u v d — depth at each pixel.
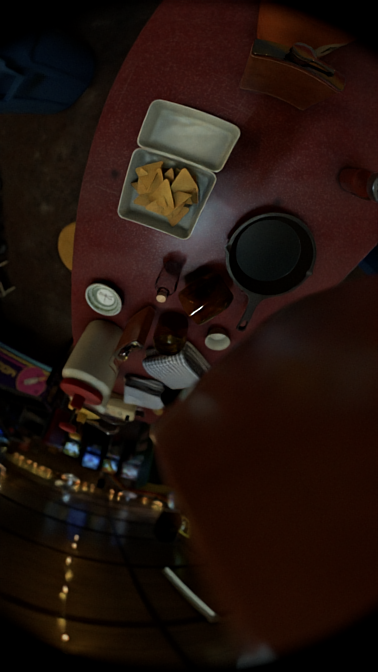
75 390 0.391
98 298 0.440
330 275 0.318
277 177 0.216
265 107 0.137
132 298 0.439
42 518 1.721
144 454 3.366
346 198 0.204
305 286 0.350
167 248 0.338
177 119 0.169
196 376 0.517
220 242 0.317
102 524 2.552
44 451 6.326
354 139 0.127
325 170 0.184
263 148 0.187
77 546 1.351
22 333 2.387
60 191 0.956
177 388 0.620
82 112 0.561
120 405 0.857
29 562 0.594
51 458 6.303
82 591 0.531
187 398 0.064
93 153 0.210
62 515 2.236
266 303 0.399
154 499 6.915
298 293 0.365
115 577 0.923
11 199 0.945
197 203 0.252
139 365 0.660
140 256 0.356
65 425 0.343
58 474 5.918
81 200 0.273
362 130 0.108
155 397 0.683
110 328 0.494
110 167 0.230
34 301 1.815
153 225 0.277
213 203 0.267
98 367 0.420
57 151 0.736
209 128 0.177
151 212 0.288
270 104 0.132
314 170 0.190
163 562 1.514
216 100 0.142
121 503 5.089
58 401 1.950
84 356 0.417
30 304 1.862
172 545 2.216
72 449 6.507
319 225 0.254
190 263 0.356
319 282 0.335
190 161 0.195
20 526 1.143
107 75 0.391
